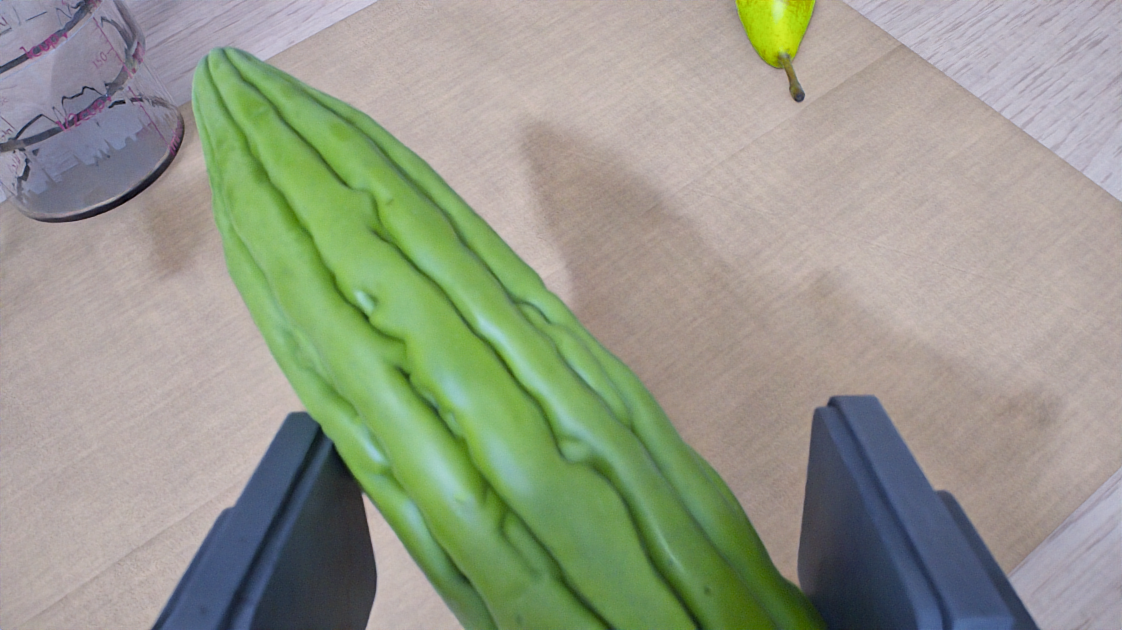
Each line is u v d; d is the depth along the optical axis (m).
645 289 0.258
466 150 0.290
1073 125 0.284
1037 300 0.249
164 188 0.290
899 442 0.093
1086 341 0.241
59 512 0.235
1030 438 0.228
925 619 0.072
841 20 0.310
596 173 0.281
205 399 0.249
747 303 0.254
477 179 0.283
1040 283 0.251
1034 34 0.306
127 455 0.242
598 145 0.287
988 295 0.250
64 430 0.247
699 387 0.242
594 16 0.318
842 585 0.095
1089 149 0.279
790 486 0.226
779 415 0.236
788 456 0.230
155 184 0.291
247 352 0.256
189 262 0.274
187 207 0.285
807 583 0.111
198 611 0.075
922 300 0.251
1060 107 0.288
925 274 0.255
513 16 0.321
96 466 0.241
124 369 0.256
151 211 0.285
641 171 0.281
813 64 0.300
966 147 0.278
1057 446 0.227
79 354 0.259
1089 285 0.250
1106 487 0.224
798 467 0.228
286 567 0.084
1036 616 0.209
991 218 0.264
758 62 0.302
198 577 0.079
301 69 0.314
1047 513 0.218
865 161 0.277
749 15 0.291
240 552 0.082
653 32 0.312
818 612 0.106
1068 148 0.279
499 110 0.298
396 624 0.215
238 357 0.256
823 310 0.251
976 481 0.223
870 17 0.314
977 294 0.251
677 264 0.262
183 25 0.335
